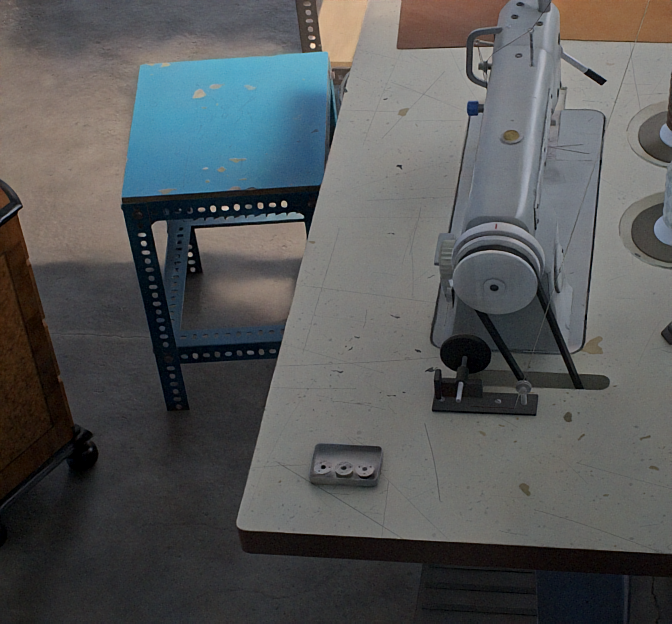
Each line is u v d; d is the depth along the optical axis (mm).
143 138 3215
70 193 3903
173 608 3107
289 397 2349
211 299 3634
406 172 2641
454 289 2235
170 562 3177
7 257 2997
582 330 2387
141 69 3358
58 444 3273
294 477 2254
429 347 2390
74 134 4044
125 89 4143
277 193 3100
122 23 4325
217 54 4205
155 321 3286
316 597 3097
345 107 2760
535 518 2176
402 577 3110
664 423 2262
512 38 2477
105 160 3971
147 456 3355
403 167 2650
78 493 3307
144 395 3465
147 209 3121
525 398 2292
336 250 2537
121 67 4203
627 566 2147
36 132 4061
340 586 3109
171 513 3255
